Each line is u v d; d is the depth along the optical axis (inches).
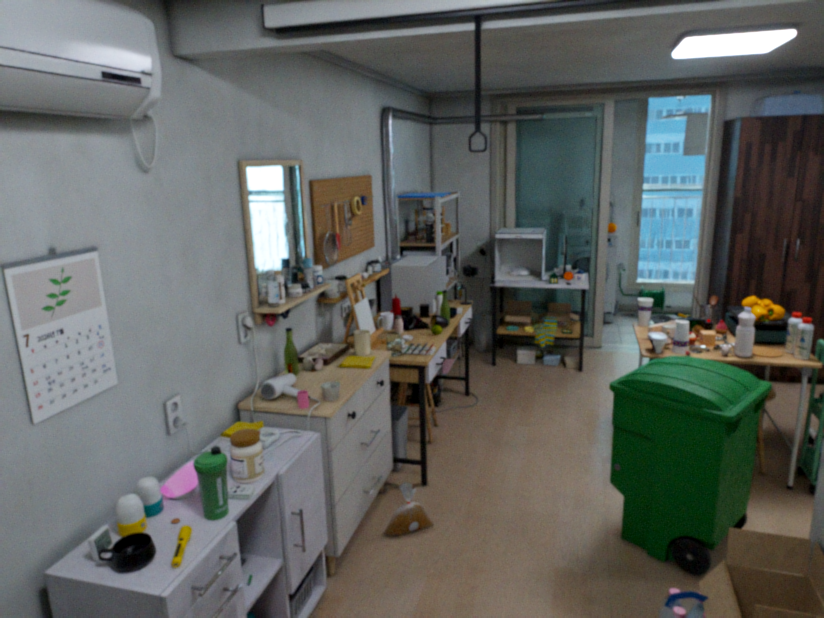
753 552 78.20
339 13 69.11
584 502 122.96
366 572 103.84
